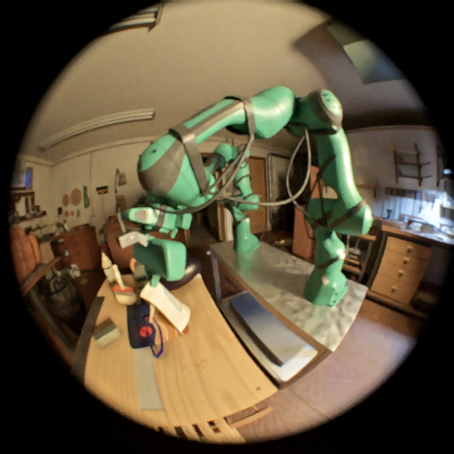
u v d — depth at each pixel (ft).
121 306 1.075
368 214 0.786
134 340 0.688
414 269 1.062
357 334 1.649
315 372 1.217
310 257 6.863
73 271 3.820
